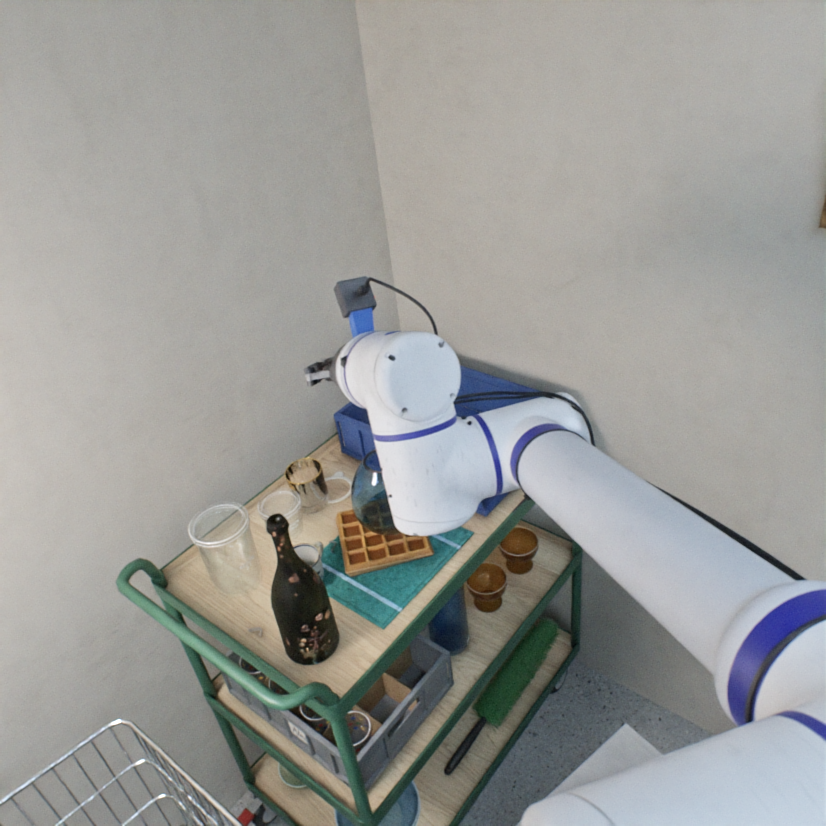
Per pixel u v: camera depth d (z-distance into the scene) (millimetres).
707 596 510
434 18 1408
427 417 820
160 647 1606
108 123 1185
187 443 1499
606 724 2046
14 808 1431
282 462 1736
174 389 1436
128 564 1366
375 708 1575
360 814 1361
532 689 1989
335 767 1444
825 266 1197
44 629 1366
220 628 1347
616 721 2049
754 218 1228
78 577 1391
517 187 1487
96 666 1485
